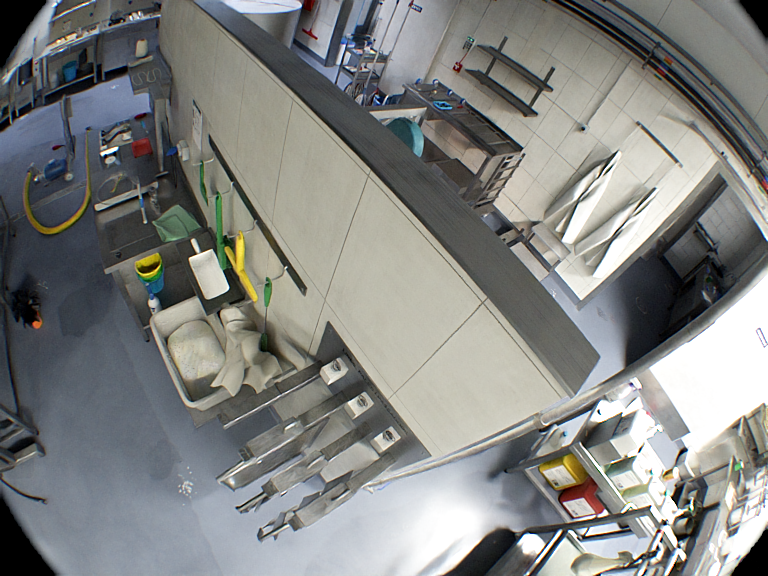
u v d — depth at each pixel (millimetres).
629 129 2547
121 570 1096
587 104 2751
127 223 1515
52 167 2249
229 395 1883
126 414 1721
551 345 492
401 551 1818
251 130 920
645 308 4281
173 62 1435
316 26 4974
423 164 648
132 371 1890
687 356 2707
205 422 1794
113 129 1846
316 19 4902
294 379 1028
